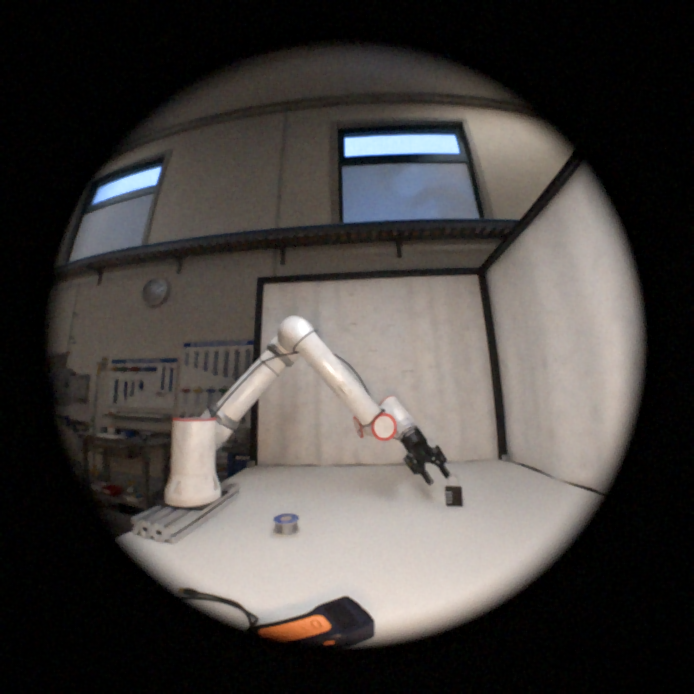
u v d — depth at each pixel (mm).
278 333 829
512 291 1107
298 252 2696
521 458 1050
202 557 448
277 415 1282
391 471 1084
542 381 909
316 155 2950
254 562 448
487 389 1236
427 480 725
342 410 1263
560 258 793
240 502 752
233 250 2662
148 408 2470
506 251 1128
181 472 617
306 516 666
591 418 680
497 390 1196
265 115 3173
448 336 1299
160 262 2802
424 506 705
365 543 524
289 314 1383
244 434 1684
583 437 709
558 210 765
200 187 2982
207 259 2759
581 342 725
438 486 865
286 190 2870
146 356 2583
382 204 2839
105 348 2641
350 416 1263
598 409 647
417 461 786
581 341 724
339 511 697
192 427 646
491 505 667
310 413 1279
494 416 1208
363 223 2620
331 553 488
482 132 2893
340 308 1368
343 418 1254
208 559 443
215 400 2420
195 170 3053
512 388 1127
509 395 1146
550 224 821
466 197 2796
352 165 2976
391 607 328
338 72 2740
